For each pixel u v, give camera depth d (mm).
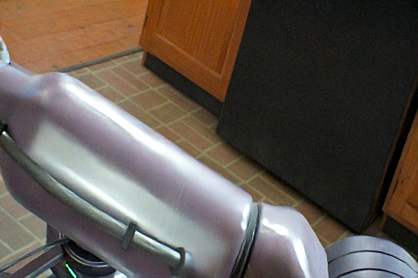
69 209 414
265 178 3803
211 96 4150
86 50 4229
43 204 417
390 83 3418
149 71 4305
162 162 417
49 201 415
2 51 447
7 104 426
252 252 420
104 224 403
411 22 3335
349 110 3527
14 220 2857
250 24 3703
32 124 413
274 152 3740
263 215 432
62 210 415
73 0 4723
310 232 452
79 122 414
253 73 3733
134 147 416
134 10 4953
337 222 3711
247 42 3724
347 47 3488
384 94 3438
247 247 421
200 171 423
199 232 410
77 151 412
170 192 412
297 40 3599
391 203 3656
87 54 4193
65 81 425
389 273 439
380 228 3801
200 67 4047
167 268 411
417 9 3315
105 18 4679
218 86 4012
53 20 4386
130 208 410
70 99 418
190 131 3912
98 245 418
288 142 3697
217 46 3982
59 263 801
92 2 4807
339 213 3624
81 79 3937
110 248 416
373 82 3454
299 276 414
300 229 436
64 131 412
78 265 756
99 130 415
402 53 3373
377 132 3479
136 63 4327
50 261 756
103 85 3971
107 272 762
